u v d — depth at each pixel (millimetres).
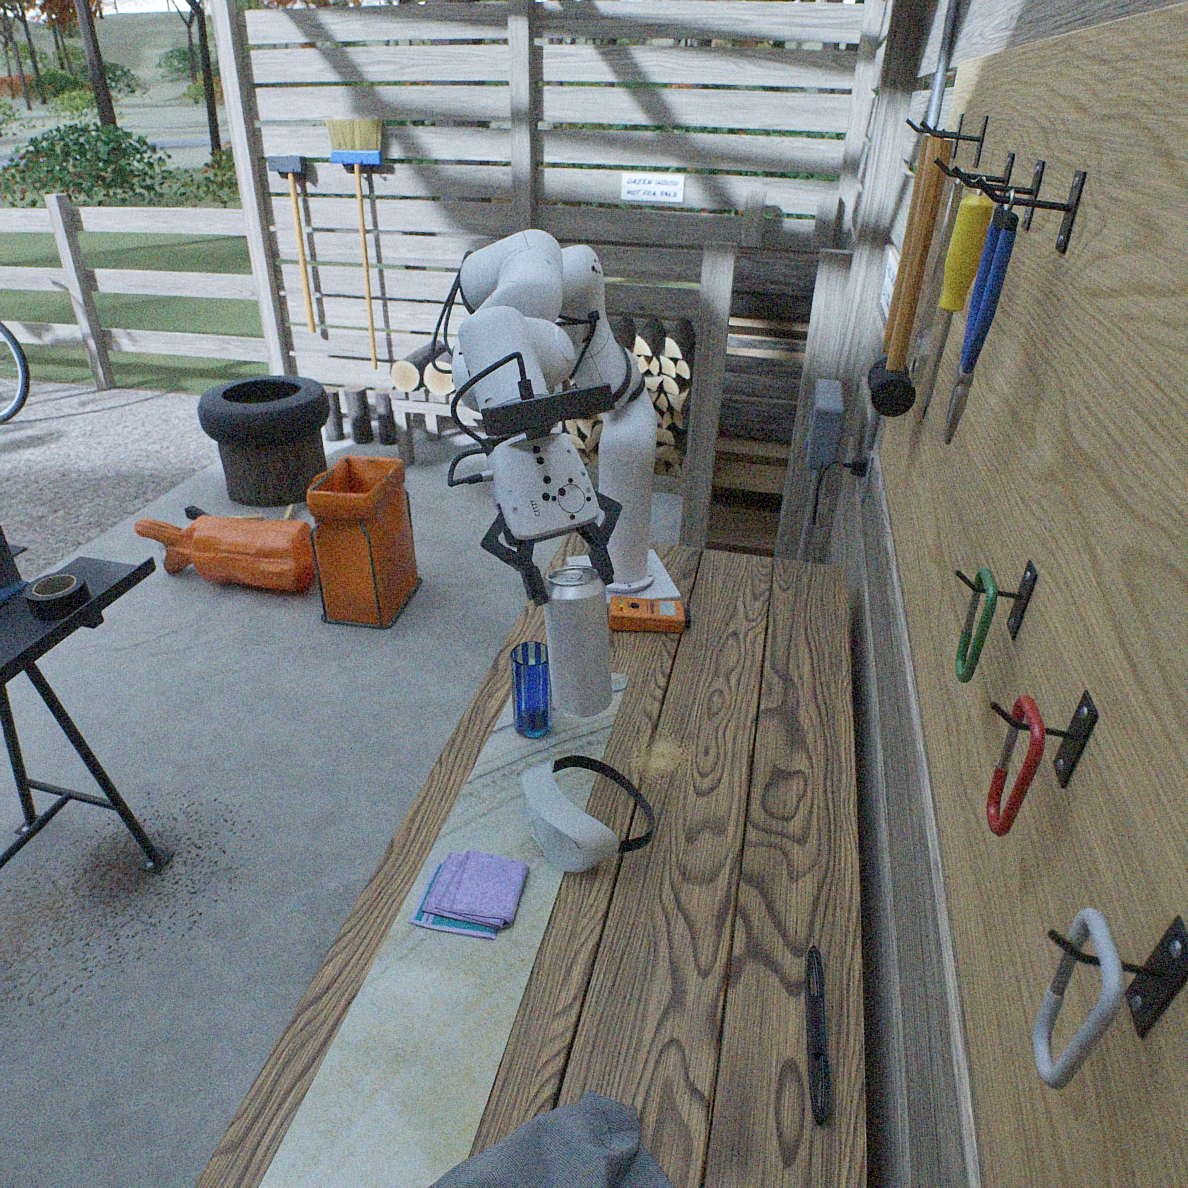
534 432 804
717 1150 703
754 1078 759
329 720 2470
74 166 11849
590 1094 741
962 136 891
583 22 3315
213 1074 1558
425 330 4207
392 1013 806
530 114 3507
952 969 671
